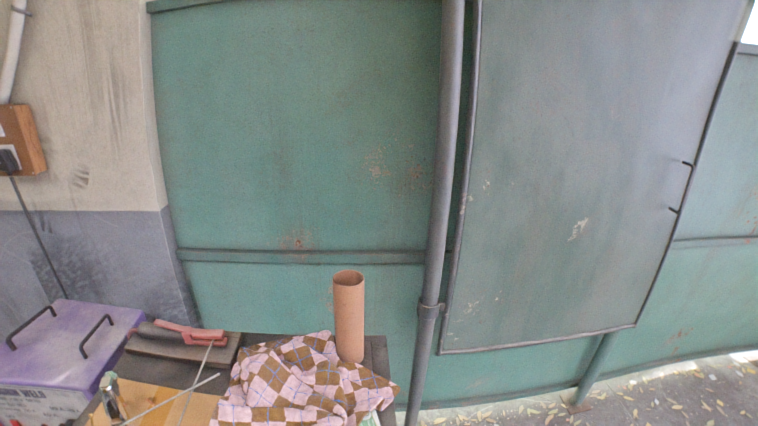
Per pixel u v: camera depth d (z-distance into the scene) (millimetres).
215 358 628
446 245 974
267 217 917
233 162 854
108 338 739
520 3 603
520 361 1192
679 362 1397
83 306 839
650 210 805
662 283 1107
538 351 1179
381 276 1004
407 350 1126
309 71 779
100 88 697
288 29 737
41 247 789
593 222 808
